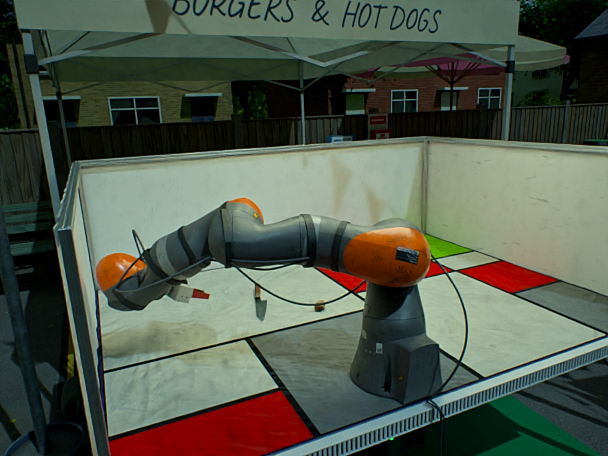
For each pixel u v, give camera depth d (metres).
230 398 1.229
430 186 2.638
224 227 1.142
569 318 1.607
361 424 1.117
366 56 4.276
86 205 1.930
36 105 1.840
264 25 2.145
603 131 8.286
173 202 2.098
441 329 1.563
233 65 5.164
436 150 2.548
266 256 1.154
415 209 2.687
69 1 1.804
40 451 1.947
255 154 2.211
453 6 2.574
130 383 1.315
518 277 1.997
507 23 2.767
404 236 1.125
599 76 10.987
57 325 3.757
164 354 1.466
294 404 1.195
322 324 1.630
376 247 1.112
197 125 5.214
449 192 2.499
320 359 1.404
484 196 2.275
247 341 1.529
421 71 7.462
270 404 1.198
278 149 2.235
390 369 1.210
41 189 4.692
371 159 2.491
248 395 1.240
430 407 1.168
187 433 1.101
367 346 1.244
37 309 4.085
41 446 1.939
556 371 1.352
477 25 2.675
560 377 2.807
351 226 1.168
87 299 1.379
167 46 4.613
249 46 4.940
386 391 1.223
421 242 1.130
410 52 3.736
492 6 2.692
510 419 2.107
